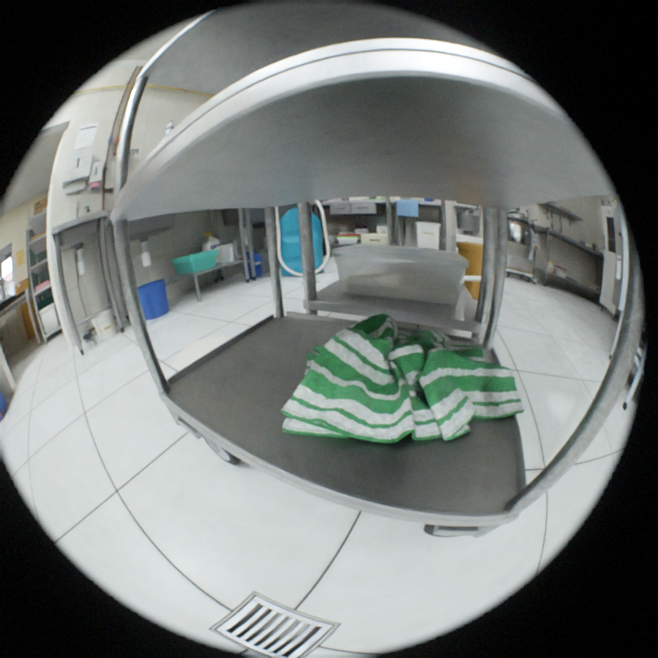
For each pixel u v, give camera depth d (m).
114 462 0.329
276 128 0.097
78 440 0.338
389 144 0.122
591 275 1.290
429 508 0.139
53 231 0.490
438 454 0.198
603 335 0.498
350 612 0.094
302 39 0.099
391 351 0.329
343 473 0.200
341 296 0.693
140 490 0.285
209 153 0.115
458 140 0.084
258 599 0.122
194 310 1.436
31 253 1.206
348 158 0.166
